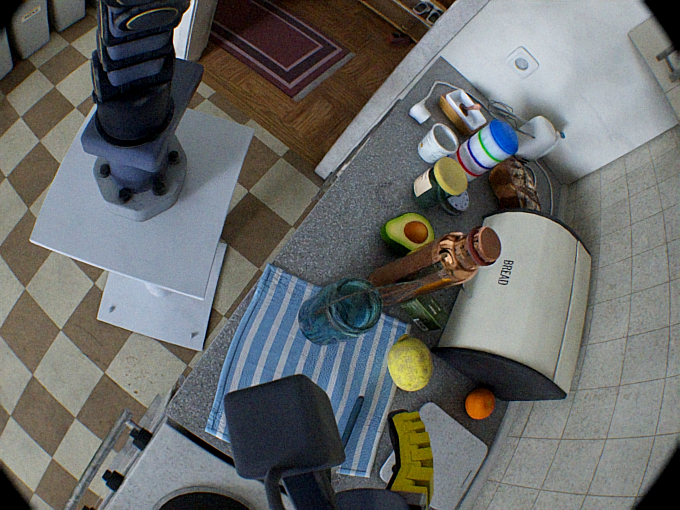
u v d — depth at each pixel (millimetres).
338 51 2089
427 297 607
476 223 792
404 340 575
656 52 373
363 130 1379
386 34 2379
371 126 1362
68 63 1341
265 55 1847
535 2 659
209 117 634
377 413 567
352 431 541
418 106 777
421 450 166
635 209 671
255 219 1557
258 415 78
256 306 542
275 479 66
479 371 608
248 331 526
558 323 571
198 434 449
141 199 498
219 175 611
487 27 809
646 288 527
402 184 731
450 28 863
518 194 773
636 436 356
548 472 475
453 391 640
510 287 618
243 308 535
